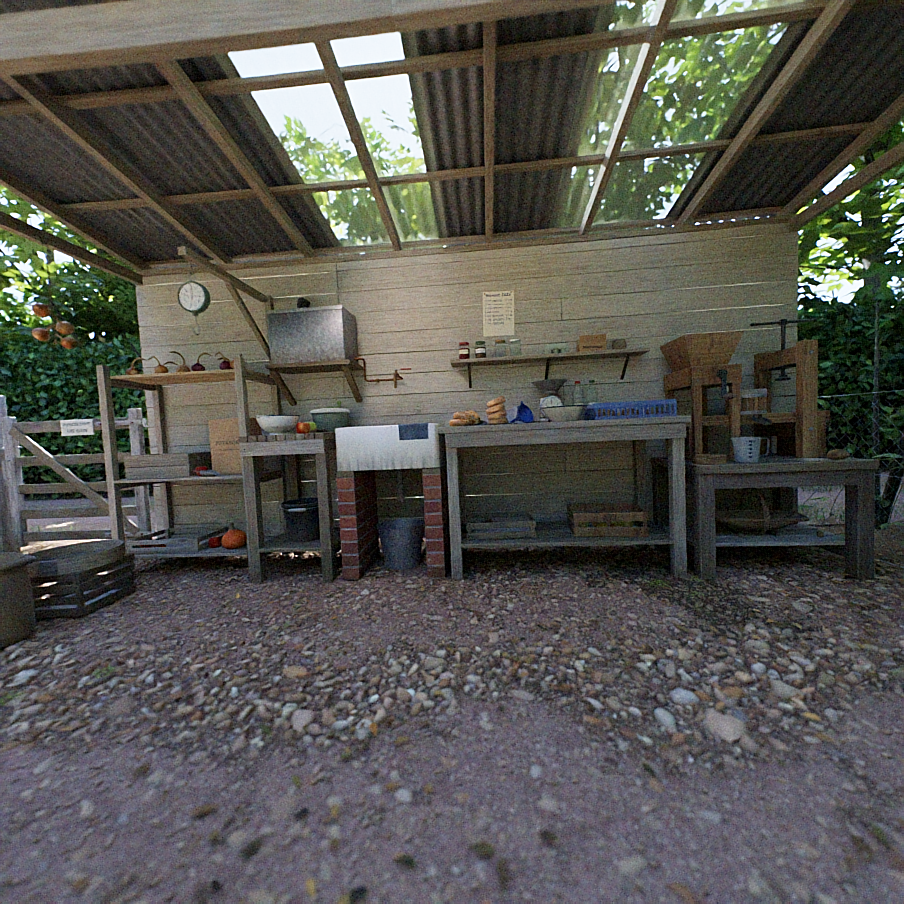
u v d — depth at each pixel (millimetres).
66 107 1853
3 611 1765
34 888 807
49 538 3279
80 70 1743
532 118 2003
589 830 857
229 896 770
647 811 888
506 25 1611
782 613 1742
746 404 2360
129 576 2330
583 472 2790
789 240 2605
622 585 2119
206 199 2406
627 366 2726
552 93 1884
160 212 2406
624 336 2718
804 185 2518
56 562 2015
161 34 1395
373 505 2696
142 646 1718
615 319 2716
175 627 1860
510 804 920
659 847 819
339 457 2318
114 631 1869
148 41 1399
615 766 1010
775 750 1053
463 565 2557
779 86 1798
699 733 1112
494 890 756
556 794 941
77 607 2045
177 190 2379
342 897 744
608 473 2777
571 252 2725
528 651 1544
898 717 1146
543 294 2745
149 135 2025
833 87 1922
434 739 1121
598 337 2589
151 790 1005
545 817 887
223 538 2617
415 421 2866
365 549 2486
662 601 1890
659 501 2662
